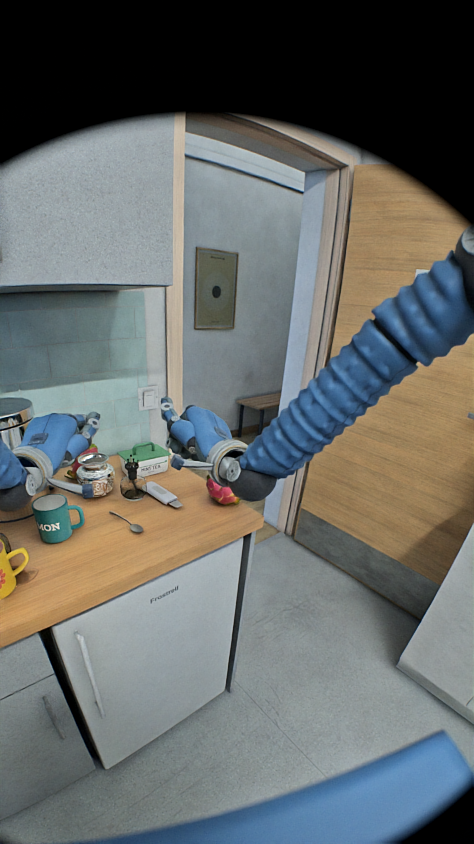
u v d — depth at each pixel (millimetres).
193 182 2510
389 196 1217
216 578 974
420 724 1269
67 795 1053
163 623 913
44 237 608
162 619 903
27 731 768
